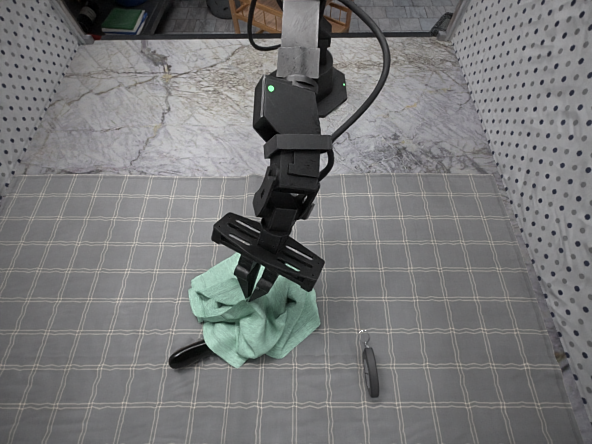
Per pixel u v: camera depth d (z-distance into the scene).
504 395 0.447
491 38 0.649
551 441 0.422
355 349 0.477
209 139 0.674
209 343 0.459
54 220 0.585
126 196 0.608
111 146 0.667
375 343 0.481
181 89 0.746
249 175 0.617
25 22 0.665
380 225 0.574
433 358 0.471
